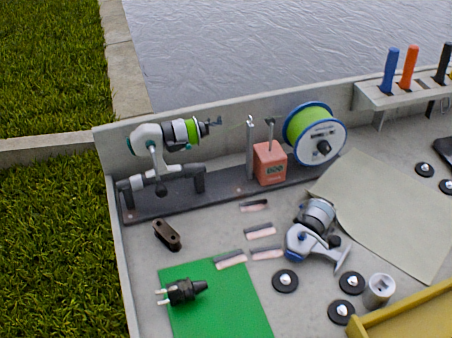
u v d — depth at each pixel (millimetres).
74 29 3684
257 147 761
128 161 790
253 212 745
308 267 656
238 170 809
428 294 573
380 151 857
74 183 2295
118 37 3652
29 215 2122
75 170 2256
